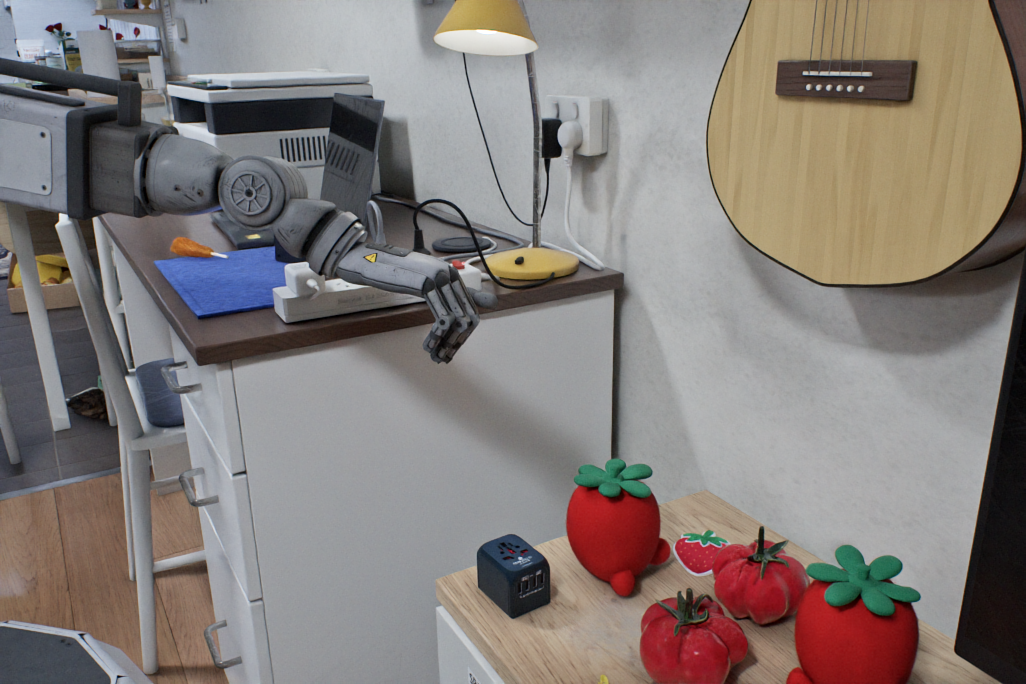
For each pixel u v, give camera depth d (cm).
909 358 85.8
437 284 79.3
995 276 76.7
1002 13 63.4
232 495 103.9
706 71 102.8
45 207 79.6
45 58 429.9
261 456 103.0
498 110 147.3
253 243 140.2
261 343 98.0
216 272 124.4
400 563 117.2
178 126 190.3
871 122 73.4
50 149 77.6
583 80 124.5
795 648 75.9
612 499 88.9
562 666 80.6
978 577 64.5
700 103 104.6
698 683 74.6
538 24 132.0
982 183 66.1
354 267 79.0
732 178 88.5
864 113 73.9
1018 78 62.5
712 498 109.0
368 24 190.3
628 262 122.8
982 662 65.6
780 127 82.0
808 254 81.8
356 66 201.3
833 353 93.9
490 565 88.6
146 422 148.6
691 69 104.9
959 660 80.3
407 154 184.9
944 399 83.3
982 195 66.2
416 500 115.5
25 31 543.2
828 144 77.6
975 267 74.0
